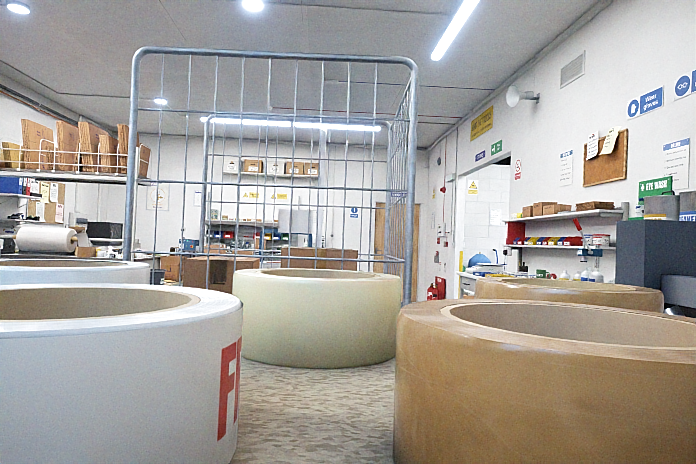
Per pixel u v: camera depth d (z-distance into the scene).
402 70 5.461
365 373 0.256
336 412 0.196
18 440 0.101
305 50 4.997
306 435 0.172
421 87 6.023
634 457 0.097
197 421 0.129
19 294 0.175
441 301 0.186
